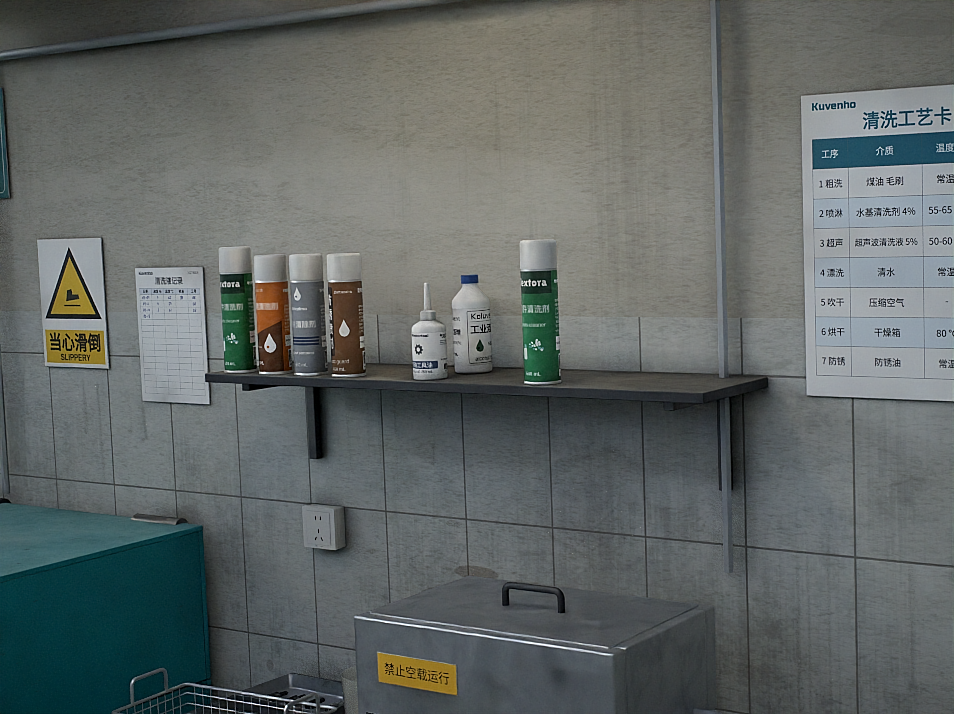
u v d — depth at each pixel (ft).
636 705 8.141
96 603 10.843
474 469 10.402
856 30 8.660
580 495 9.956
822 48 8.779
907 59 8.516
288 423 11.287
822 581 9.085
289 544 11.394
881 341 8.731
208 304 11.619
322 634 11.297
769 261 9.080
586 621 8.545
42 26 12.340
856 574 8.964
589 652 8.027
